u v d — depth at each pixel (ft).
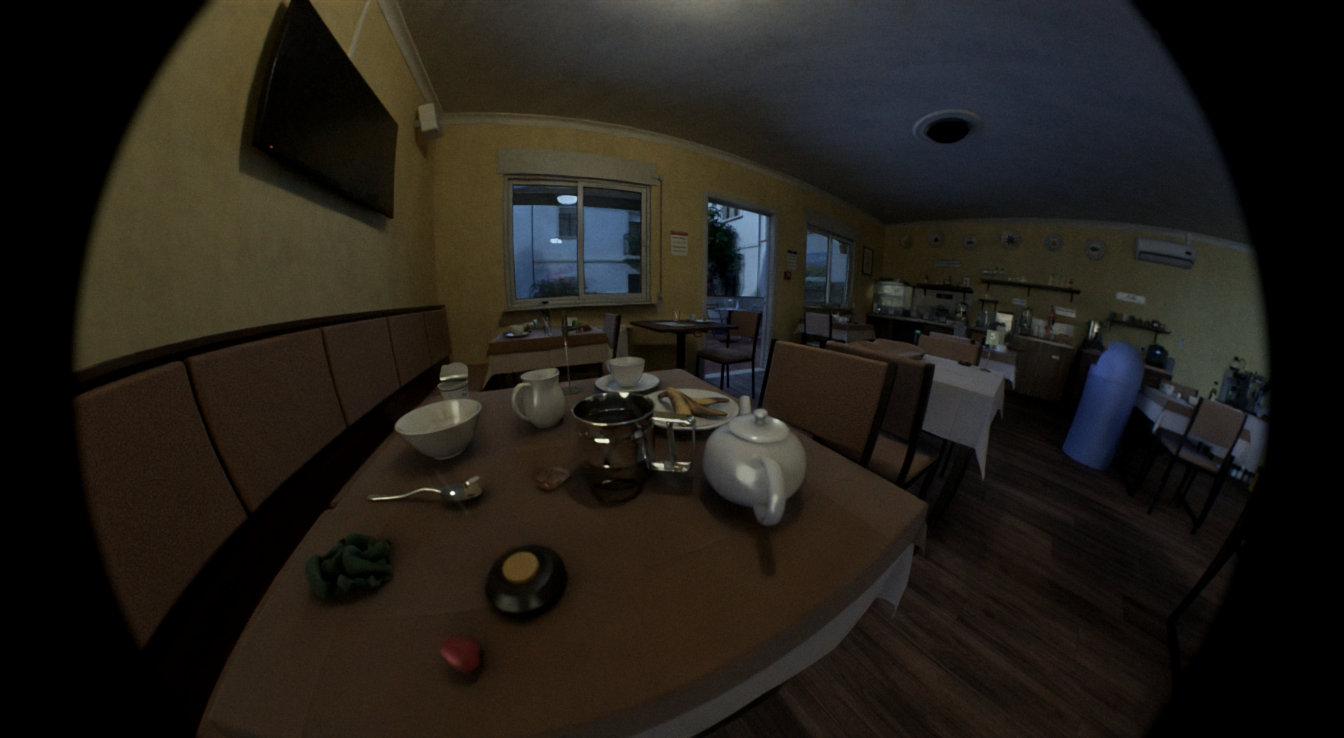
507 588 0.545
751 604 0.595
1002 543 2.511
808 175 9.700
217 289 0.737
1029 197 5.620
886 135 5.761
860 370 2.089
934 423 2.572
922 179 7.649
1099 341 5.052
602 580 0.669
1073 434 3.847
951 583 2.260
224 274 0.784
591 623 0.543
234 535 0.670
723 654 0.474
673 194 8.493
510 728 0.288
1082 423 3.578
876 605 2.301
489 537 0.766
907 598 2.273
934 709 1.099
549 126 6.225
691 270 9.575
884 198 10.400
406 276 4.464
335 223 2.179
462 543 0.720
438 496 0.910
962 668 1.322
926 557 2.739
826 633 0.761
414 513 0.797
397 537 0.675
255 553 0.800
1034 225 6.973
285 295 1.525
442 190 5.587
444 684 0.330
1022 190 5.464
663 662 0.460
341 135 1.675
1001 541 2.549
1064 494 2.852
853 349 2.638
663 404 1.849
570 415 1.745
